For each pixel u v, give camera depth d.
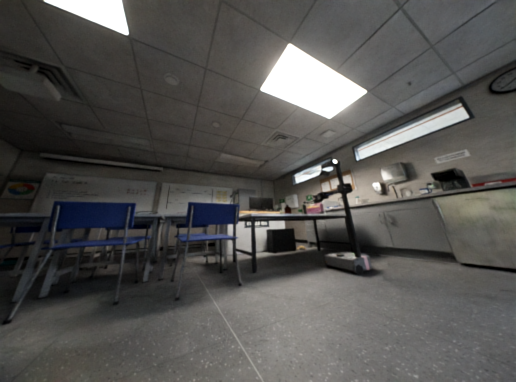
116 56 1.563
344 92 2.164
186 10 1.255
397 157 2.600
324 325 0.694
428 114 2.355
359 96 2.171
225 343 0.607
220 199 4.712
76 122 2.460
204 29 1.378
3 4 1.186
